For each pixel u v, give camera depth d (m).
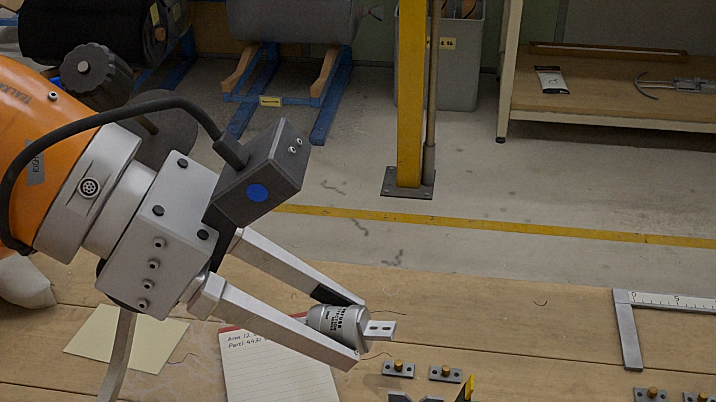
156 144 0.601
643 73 2.769
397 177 2.447
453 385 0.705
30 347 0.755
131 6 2.620
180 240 0.346
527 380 0.708
